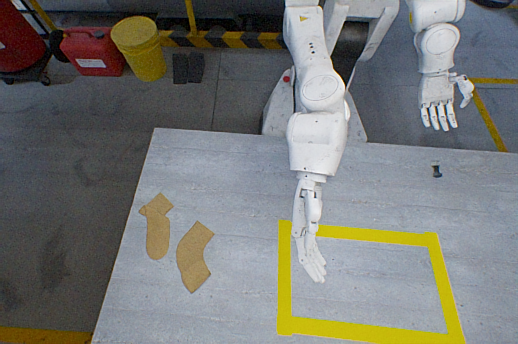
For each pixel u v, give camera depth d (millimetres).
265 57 2090
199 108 1848
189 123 1786
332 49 892
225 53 2118
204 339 615
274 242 721
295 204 431
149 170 832
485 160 833
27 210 1504
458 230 729
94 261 1365
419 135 1715
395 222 742
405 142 1691
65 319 1241
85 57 1821
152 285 672
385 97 1876
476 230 728
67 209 1504
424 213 753
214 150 865
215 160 847
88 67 1910
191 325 629
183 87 1946
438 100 700
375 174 815
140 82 1977
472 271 678
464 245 709
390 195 781
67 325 1230
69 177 1602
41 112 1851
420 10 593
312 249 445
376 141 1697
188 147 872
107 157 1667
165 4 3286
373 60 2060
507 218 743
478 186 791
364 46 875
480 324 622
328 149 420
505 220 740
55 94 1932
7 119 1825
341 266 688
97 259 1370
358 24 857
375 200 774
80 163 1648
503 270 678
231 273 684
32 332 1218
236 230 738
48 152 1690
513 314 630
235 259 701
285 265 691
